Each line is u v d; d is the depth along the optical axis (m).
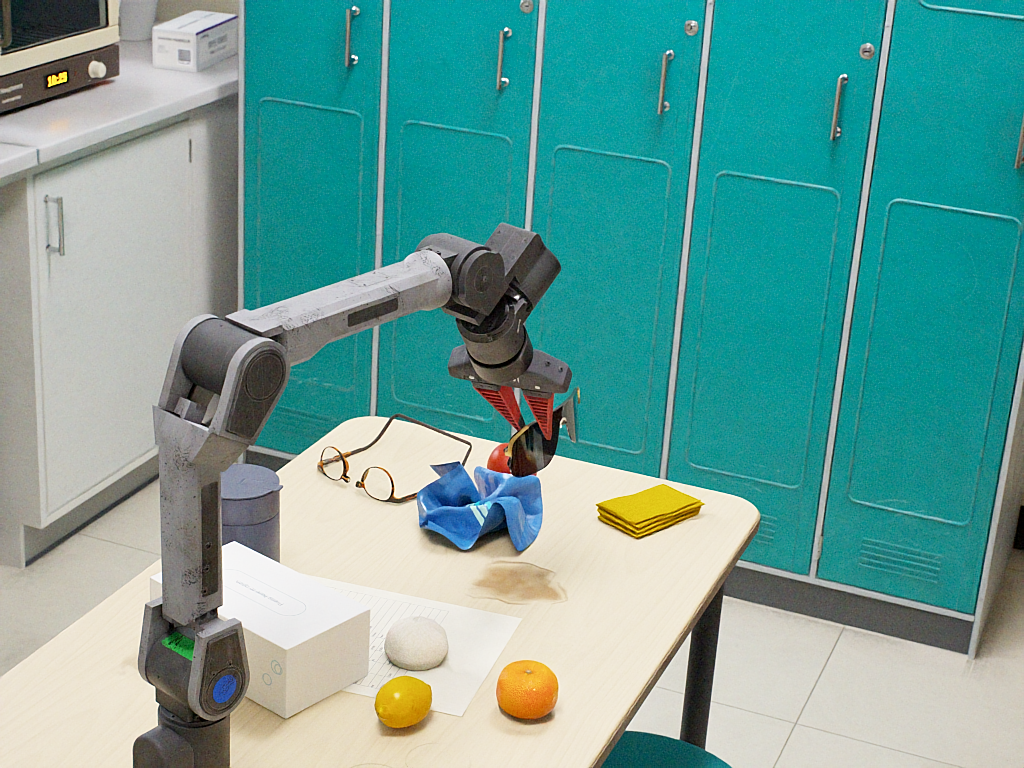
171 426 1.492
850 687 3.288
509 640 1.914
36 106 3.434
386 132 3.523
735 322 3.367
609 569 2.076
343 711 1.768
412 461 2.321
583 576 2.057
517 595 2.006
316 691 1.771
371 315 1.591
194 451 1.479
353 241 3.632
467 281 1.659
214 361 1.485
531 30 3.335
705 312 3.384
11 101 3.338
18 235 3.253
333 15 3.483
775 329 3.341
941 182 3.132
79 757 1.670
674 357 3.440
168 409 1.519
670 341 3.432
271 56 3.566
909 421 3.298
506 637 1.918
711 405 3.442
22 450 3.418
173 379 1.513
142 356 3.681
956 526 3.329
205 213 3.803
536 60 3.350
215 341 1.493
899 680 3.321
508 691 1.753
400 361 3.682
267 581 1.839
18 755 1.667
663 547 2.136
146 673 1.592
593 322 3.482
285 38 3.540
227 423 1.476
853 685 3.295
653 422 3.503
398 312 1.617
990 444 3.253
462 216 3.517
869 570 3.427
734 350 3.387
